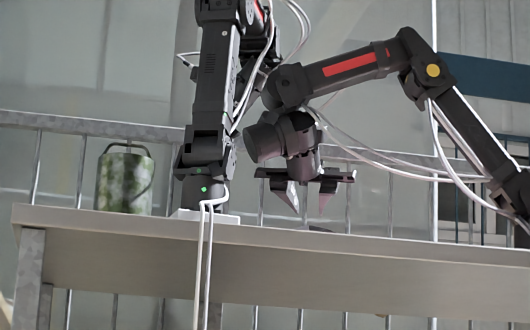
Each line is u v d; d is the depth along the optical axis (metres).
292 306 1.847
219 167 1.393
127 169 1.604
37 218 1.282
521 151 4.811
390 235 2.003
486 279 1.500
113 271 1.580
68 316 1.827
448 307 1.786
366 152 2.032
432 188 2.052
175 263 1.482
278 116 1.546
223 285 1.653
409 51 1.611
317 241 1.352
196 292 1.263
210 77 1.473
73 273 1.622
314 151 1.585
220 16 1.507
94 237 1.330
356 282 1.567
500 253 1.403
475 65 4.882
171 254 1.416
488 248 1.402
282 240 1.342
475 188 4.726
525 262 1.408
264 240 1.337
